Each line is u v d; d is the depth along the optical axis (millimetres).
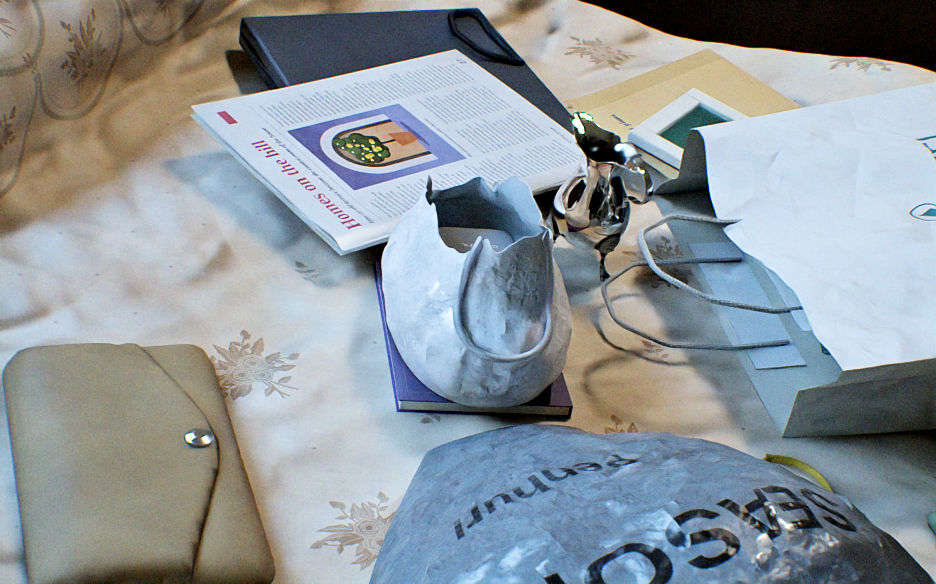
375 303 1197
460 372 1056
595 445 973
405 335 1096
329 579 938
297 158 1286
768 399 1162
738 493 849
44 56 1254
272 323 1154
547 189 1331
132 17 1369
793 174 1228
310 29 1486
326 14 1517
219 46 1488
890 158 1231
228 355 1112
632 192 1413
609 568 823
